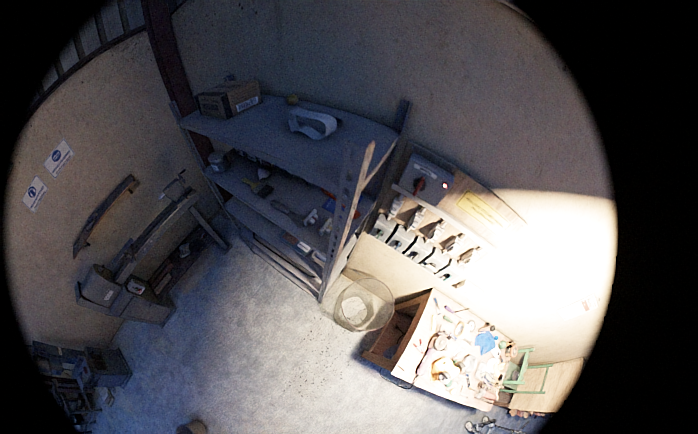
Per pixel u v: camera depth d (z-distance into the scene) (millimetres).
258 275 1984
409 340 896
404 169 632
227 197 2231
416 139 524
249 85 572
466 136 386
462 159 449
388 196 789
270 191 867
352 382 1365
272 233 1204
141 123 970
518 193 342
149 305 1338
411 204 729
